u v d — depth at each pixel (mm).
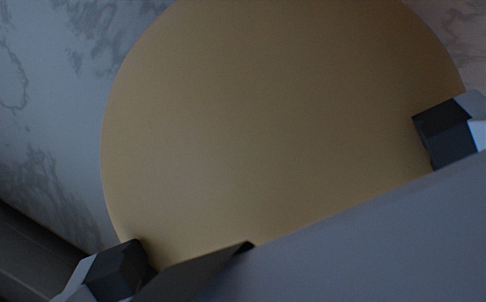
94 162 232
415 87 130
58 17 212
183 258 135
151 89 135
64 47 216
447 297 57
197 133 126
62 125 227
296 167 121
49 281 232
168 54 136
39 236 249
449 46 203
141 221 139
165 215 132
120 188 142
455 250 63
